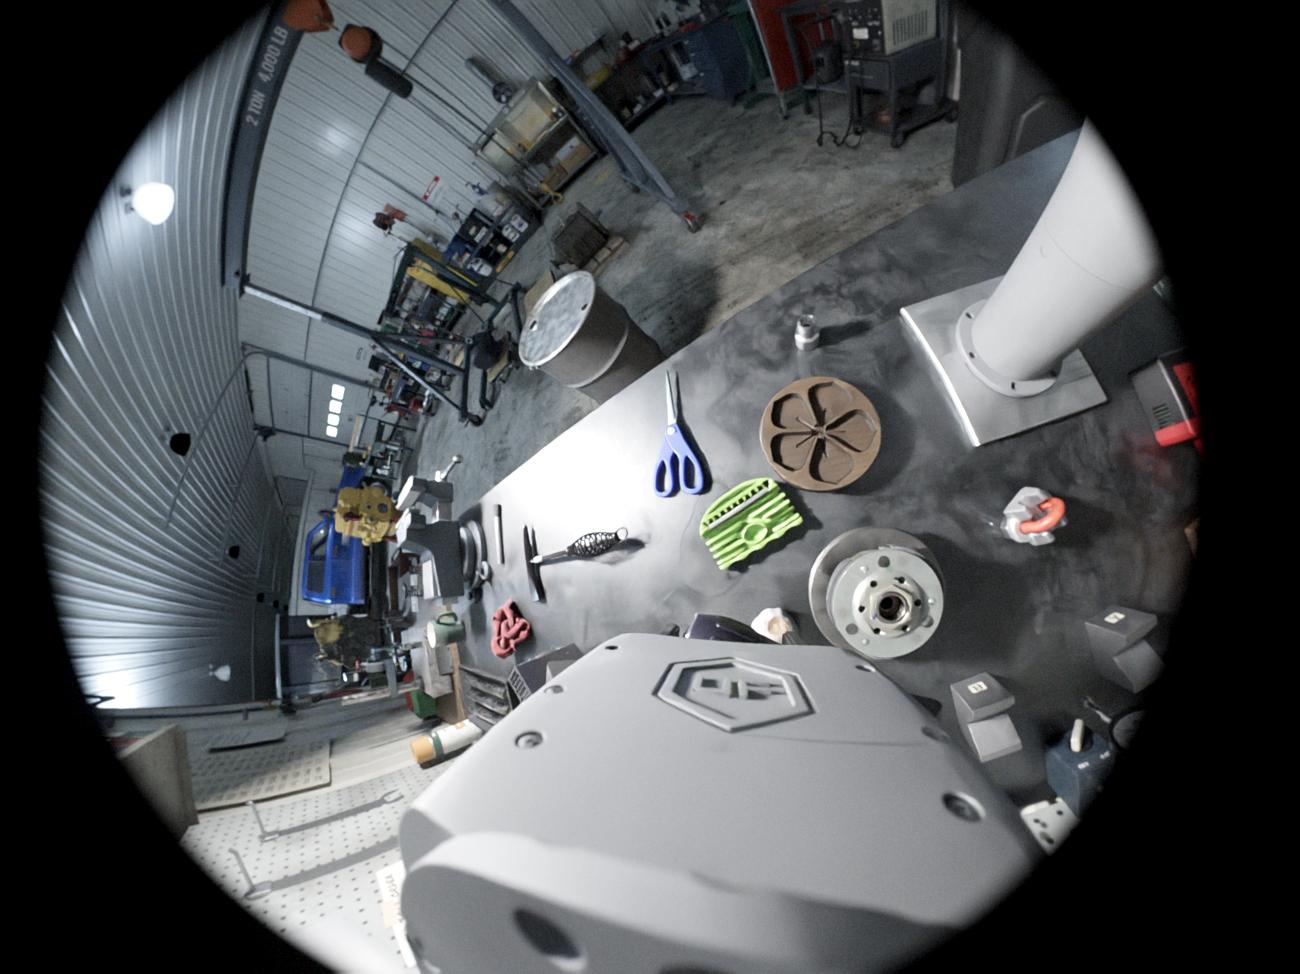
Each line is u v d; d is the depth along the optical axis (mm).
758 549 288
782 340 312
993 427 147
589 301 871
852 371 254
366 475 5303
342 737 519
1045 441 112
